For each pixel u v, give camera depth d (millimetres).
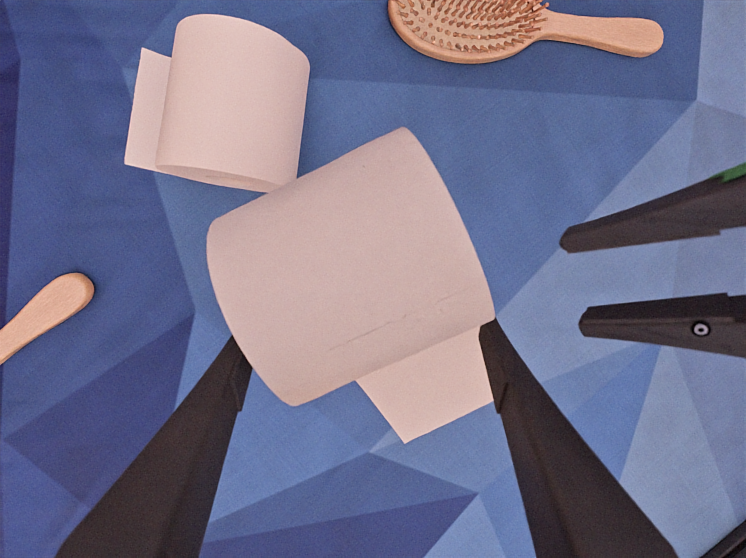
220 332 356
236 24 250
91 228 338
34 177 330
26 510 350
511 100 368
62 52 325
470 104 364
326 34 346
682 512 422
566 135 376
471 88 363
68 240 337
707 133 392
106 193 337
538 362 391
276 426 368
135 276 345
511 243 379
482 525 398
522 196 376
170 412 357
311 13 343
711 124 391
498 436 393
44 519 352
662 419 411
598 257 389
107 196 337
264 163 272
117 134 334
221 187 347
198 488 98
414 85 358
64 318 330
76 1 323
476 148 368
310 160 353
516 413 114
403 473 385
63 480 351
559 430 105
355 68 351
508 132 370
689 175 393
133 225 341
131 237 342
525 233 379
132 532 83
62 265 338
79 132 331
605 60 375
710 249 402
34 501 350
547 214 380
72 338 343
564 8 367
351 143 356
